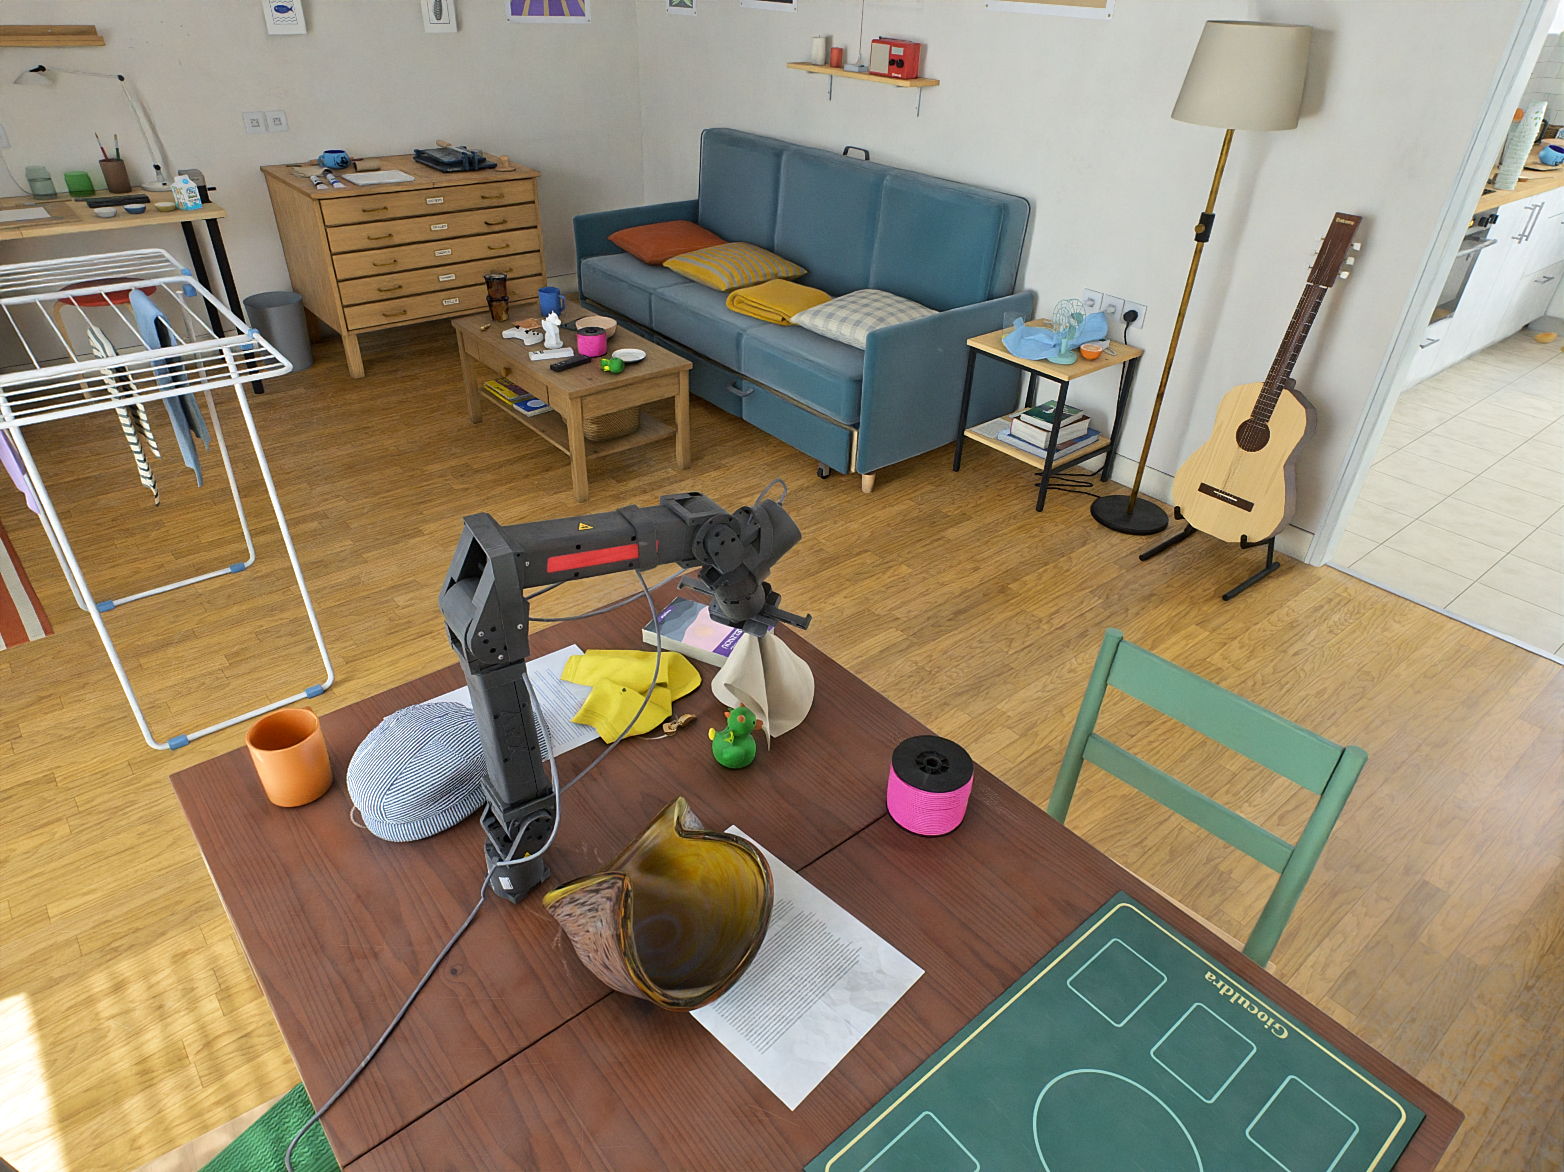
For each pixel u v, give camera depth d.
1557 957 1.989
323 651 2.497
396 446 3.764
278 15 4.015
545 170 5.091
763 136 4.466
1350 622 2.983
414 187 4.085
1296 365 3.093
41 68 3.606
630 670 1.419
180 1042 1.730
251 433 2.237
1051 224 3.595
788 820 1.227
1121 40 3.177
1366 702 2.658
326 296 4.177
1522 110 4.935
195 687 2.532
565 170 5.160
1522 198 4.226
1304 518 3.236
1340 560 3.296
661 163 5.302
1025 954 1.075
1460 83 2.547
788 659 1.353
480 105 4.741
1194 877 2.125
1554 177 4.485
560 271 5.396
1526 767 2.463
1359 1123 0.929
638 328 4.306
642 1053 0.963
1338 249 2.771
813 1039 0.981
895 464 3.794
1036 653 2.790
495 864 1.076
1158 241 3.304
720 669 1.479
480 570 0.962
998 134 3.641
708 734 1.356
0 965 1.845
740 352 3.779
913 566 3.164
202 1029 1.752
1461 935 2.024
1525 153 4.109
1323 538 3.204
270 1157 1.089
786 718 1.378
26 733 2.369
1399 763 2.458
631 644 1.524
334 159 4.232
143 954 1.874
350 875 1.132
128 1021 1.760
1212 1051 0.985
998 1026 0.998
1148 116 3.191
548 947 1.060
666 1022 0.992
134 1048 1.718
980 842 1.209
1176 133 3.141
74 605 2.815
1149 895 1.150
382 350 4.623
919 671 2.700
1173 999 1.032
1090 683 1.465
